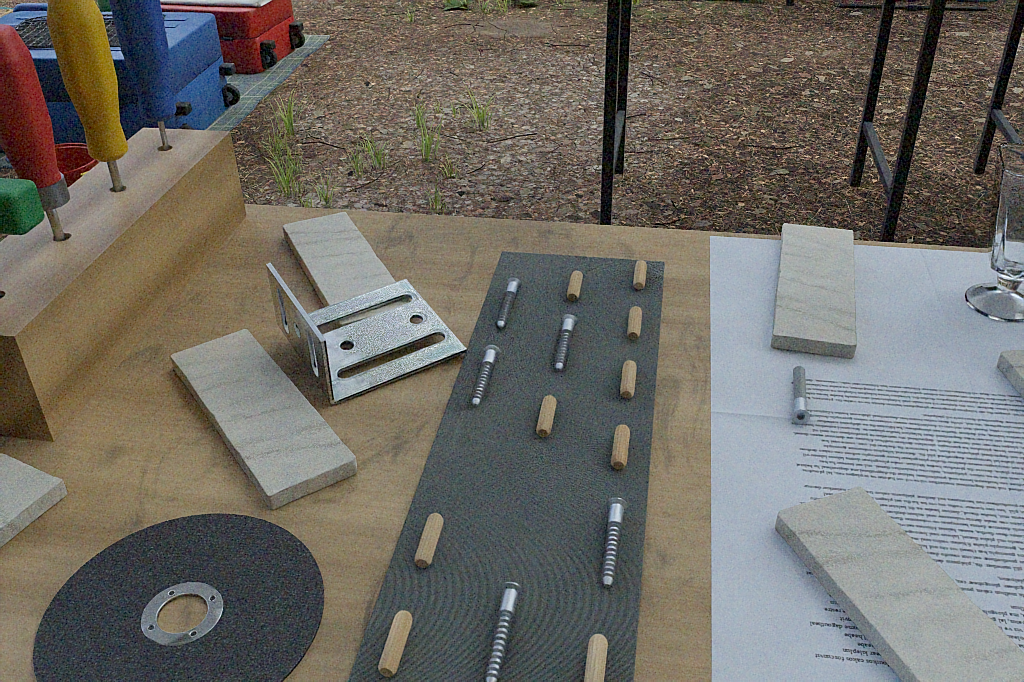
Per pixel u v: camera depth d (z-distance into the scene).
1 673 0.403
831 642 0.408
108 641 0.414
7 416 0.524
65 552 0.460
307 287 0.661
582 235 0.715
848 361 0.577
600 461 0.503
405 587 0.435
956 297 0.634
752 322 0.614
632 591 0.430
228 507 0.484
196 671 0.400
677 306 0.632
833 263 0.653
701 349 0.590
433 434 0.528
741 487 0.488
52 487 0.483
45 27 2.830
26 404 0.516
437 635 0.412
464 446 0.515
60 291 0.526
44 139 0.537
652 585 0.437
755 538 0.459
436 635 0.412
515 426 0.528
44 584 0.443
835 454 0.508
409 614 0.414
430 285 0.660
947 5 3.911
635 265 0.662
